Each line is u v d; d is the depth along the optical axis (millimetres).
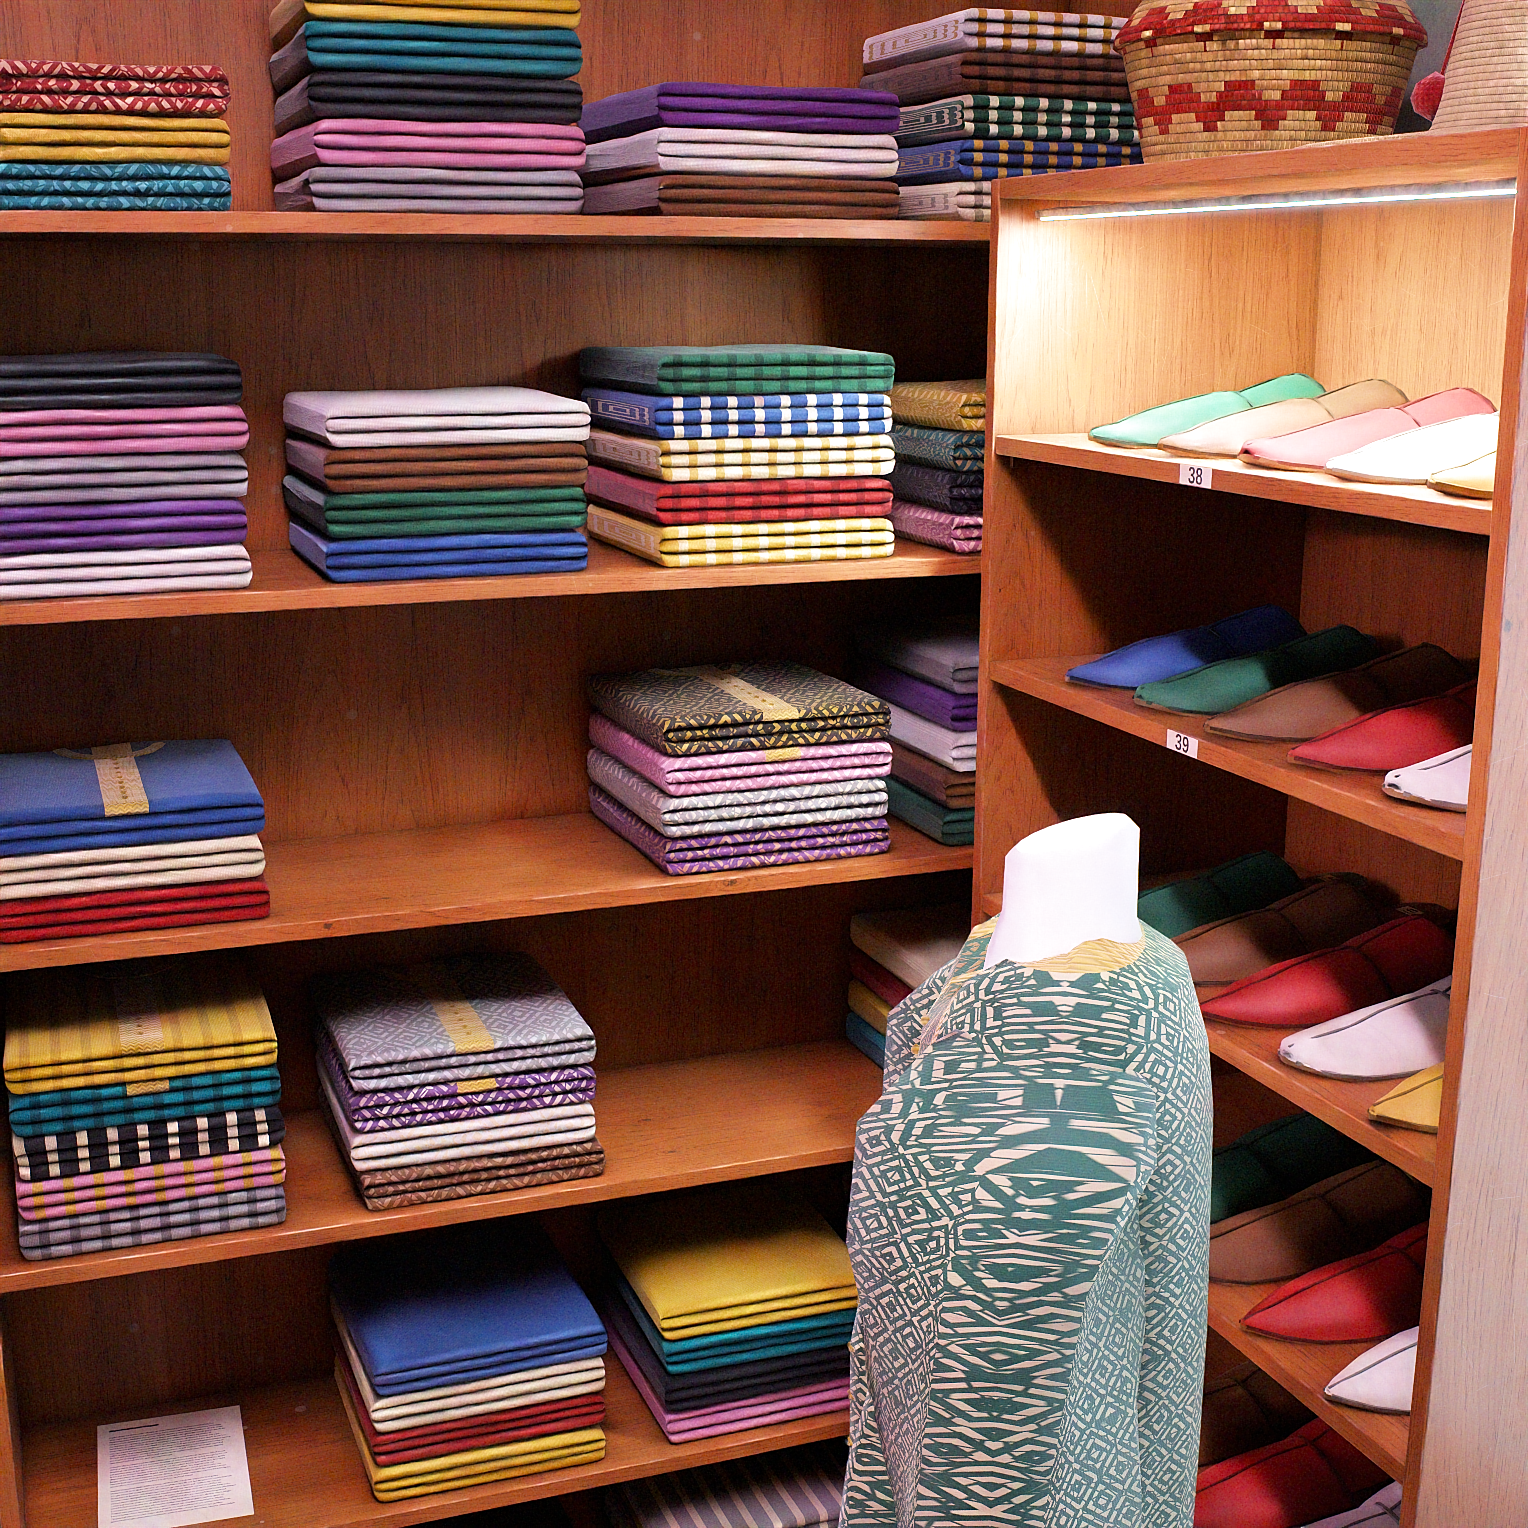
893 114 2094
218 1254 2078
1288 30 1783
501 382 2316
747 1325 2354
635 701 2256
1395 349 2083
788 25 2345
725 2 2313
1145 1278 1332
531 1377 2264
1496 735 1419
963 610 2594
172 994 2164
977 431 2251
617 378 2186
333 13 1876
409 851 2293
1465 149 1391
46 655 2200
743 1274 2399
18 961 1941
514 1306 2319
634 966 2536
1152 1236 1325
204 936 2002
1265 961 1922
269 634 2283
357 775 2355
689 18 2302
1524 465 1377
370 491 1989
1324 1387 1669
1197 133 1855
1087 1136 1272
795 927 2606
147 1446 2340
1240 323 2168
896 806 2428
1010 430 2097
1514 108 1517
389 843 2325
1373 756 1644
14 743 2208
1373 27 1786
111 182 1838
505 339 2307
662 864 2202
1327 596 2226
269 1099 2083
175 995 2162
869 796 2257
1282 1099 2305
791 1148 2317
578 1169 2229
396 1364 2195
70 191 1828
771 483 2134
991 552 2119
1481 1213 1515
